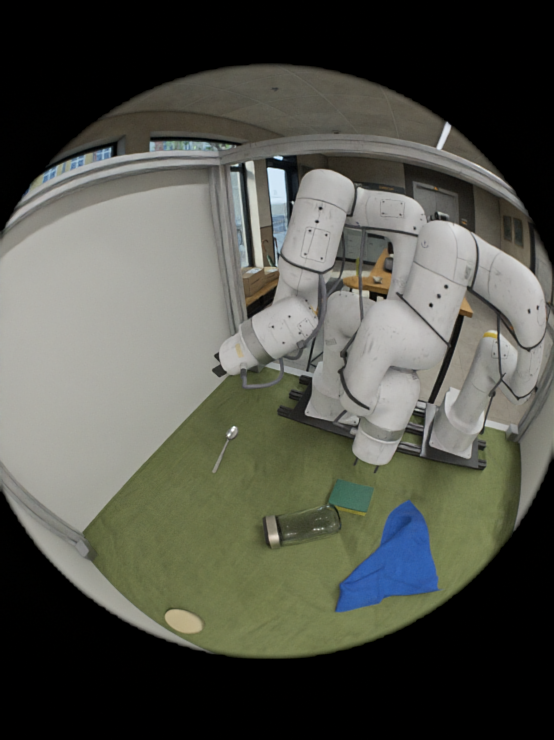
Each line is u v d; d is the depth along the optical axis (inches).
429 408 21.47
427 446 18.01
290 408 24.14
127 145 38.12
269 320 14.01
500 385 11.00
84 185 8.35
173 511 16.39
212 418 24.81
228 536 14.80
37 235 7.23
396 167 133.06
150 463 20.28
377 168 143.02
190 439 22.68
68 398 12.62
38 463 9.73
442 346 9.85
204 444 22.17
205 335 24.85
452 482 15.21
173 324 20.68
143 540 13.71
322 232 11.72
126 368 17.17
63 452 12.16
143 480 18.67
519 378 7.77
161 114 38.46
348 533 14.17
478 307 121.90
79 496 13.18
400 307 10.11
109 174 9.01
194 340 23.60
